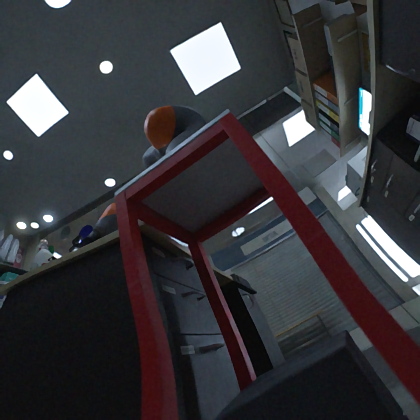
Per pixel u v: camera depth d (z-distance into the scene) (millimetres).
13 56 1819
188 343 475
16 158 2370
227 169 704
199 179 692
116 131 2627
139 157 2909
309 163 2272
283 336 3441
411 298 3052
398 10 621
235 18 2330
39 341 530
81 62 2111
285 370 302
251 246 5148
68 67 2090
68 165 2658
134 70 2328
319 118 2261
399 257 5091
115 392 389
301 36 1701
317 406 230
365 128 1643
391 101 1031
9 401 474
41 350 511
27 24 1723
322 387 234
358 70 1561
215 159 668
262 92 2936
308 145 4259
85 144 2588
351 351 254
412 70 683
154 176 600
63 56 2016
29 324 580
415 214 1027
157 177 593
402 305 2918
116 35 2087
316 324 3360
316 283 3899
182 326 513
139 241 523
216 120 602
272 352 1019
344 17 1292
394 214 1221
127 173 2985
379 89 937
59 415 412
